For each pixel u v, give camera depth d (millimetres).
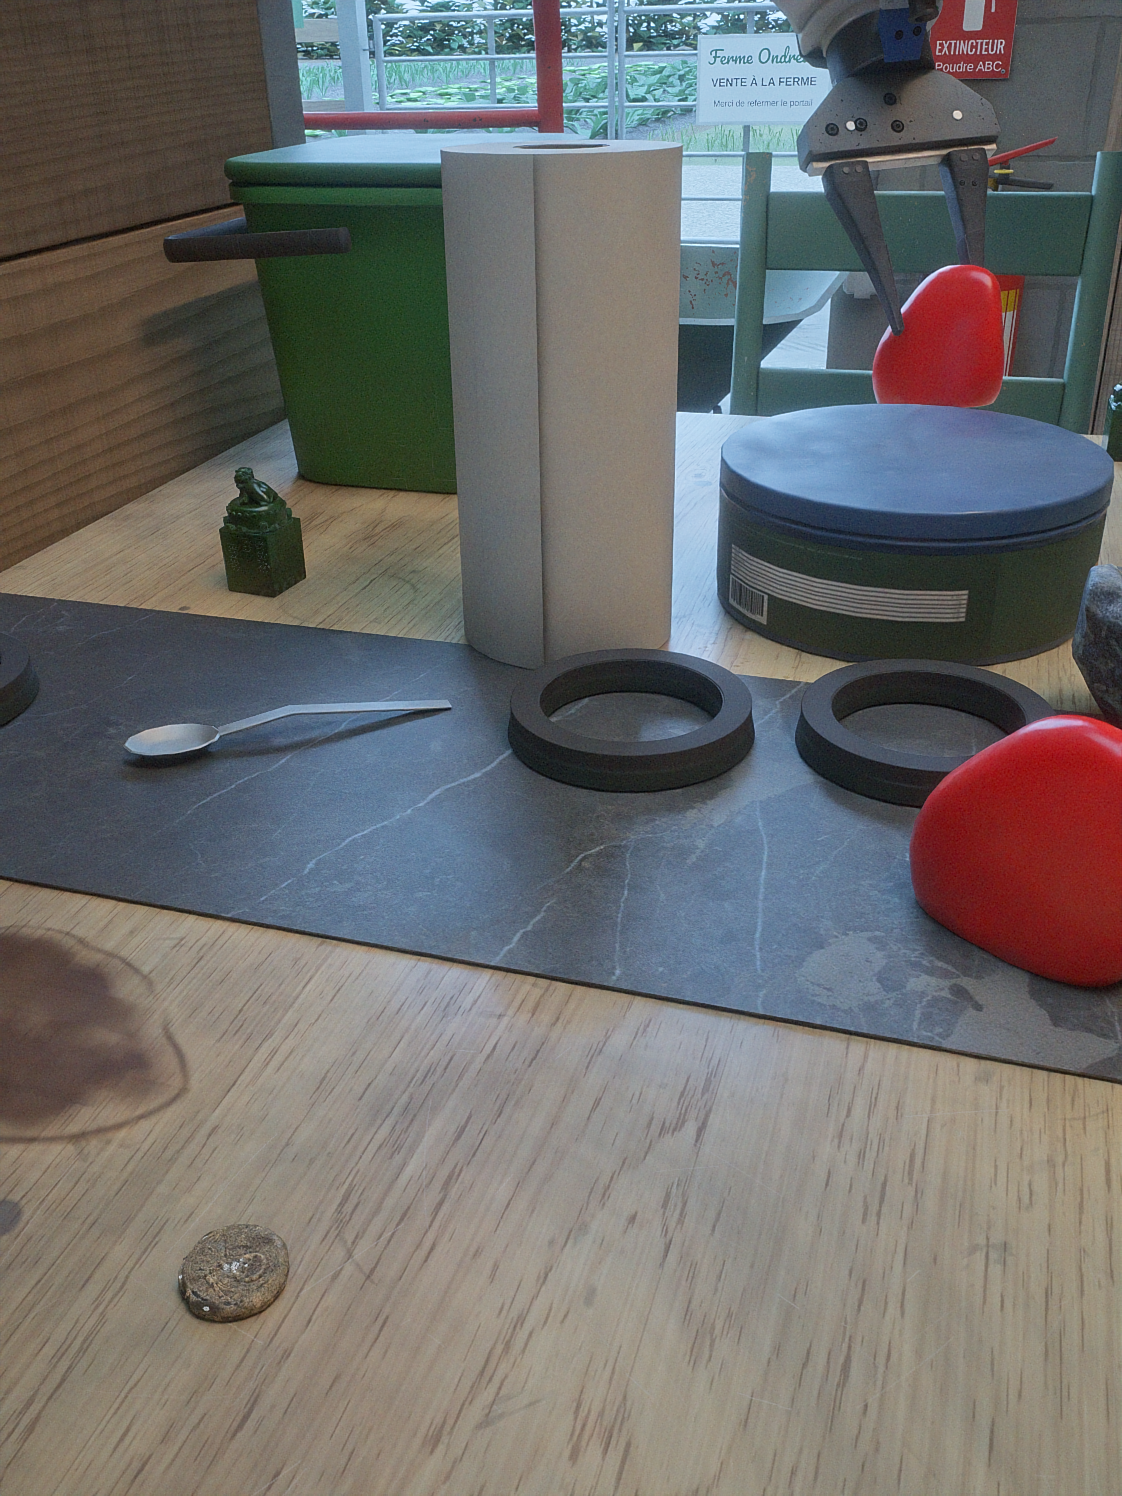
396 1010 420
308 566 768
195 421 957
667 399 603
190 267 928
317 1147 370
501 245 552
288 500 877
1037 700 556
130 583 752
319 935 456
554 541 604
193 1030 414
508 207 544
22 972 440
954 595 609
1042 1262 330
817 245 1349
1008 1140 365
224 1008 423
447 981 432
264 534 713
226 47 935
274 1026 415
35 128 766
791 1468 285
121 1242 342
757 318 1386
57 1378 308
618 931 450
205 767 558
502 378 577
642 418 592
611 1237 340
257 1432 295
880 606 618
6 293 761
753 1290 325
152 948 452
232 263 977
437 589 732
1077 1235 337
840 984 423
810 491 622
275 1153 368
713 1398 299
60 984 434
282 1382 306
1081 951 408
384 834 508
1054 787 401
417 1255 336
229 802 532
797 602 639
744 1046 401
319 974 437
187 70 896
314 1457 290
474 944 446
